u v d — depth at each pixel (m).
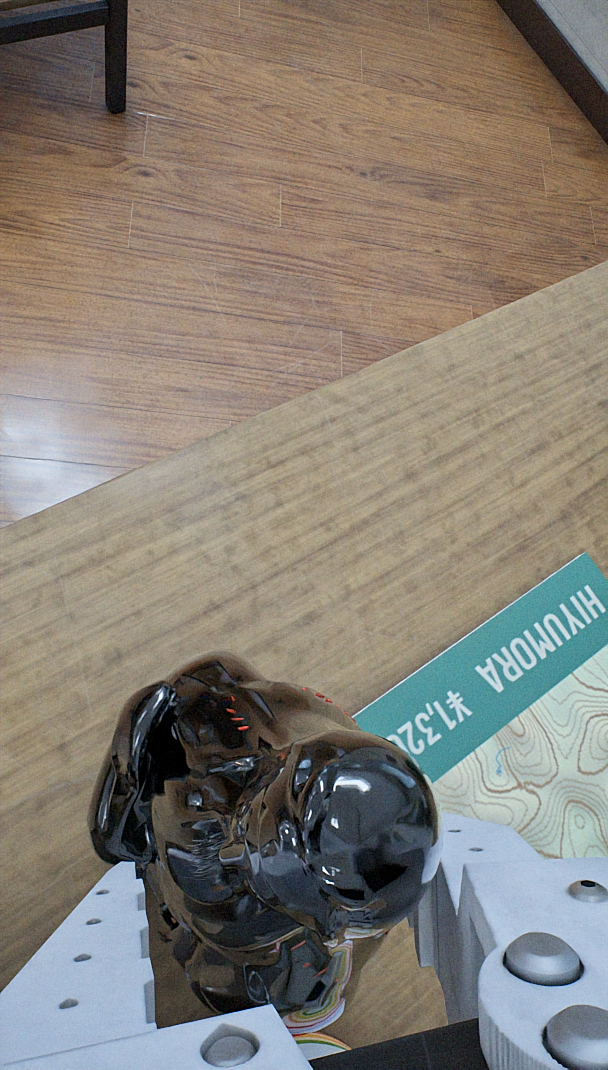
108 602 0.229
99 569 0.232
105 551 0.234
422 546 0.262
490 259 1.476
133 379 1.201
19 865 0.201
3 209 1.242
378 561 0.256
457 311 1.412
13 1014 0.074
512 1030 0.053
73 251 1.249
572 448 0.292
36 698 0.215
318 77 1.519
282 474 0.257
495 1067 0.054
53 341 1.188
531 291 1.475
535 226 1.536
